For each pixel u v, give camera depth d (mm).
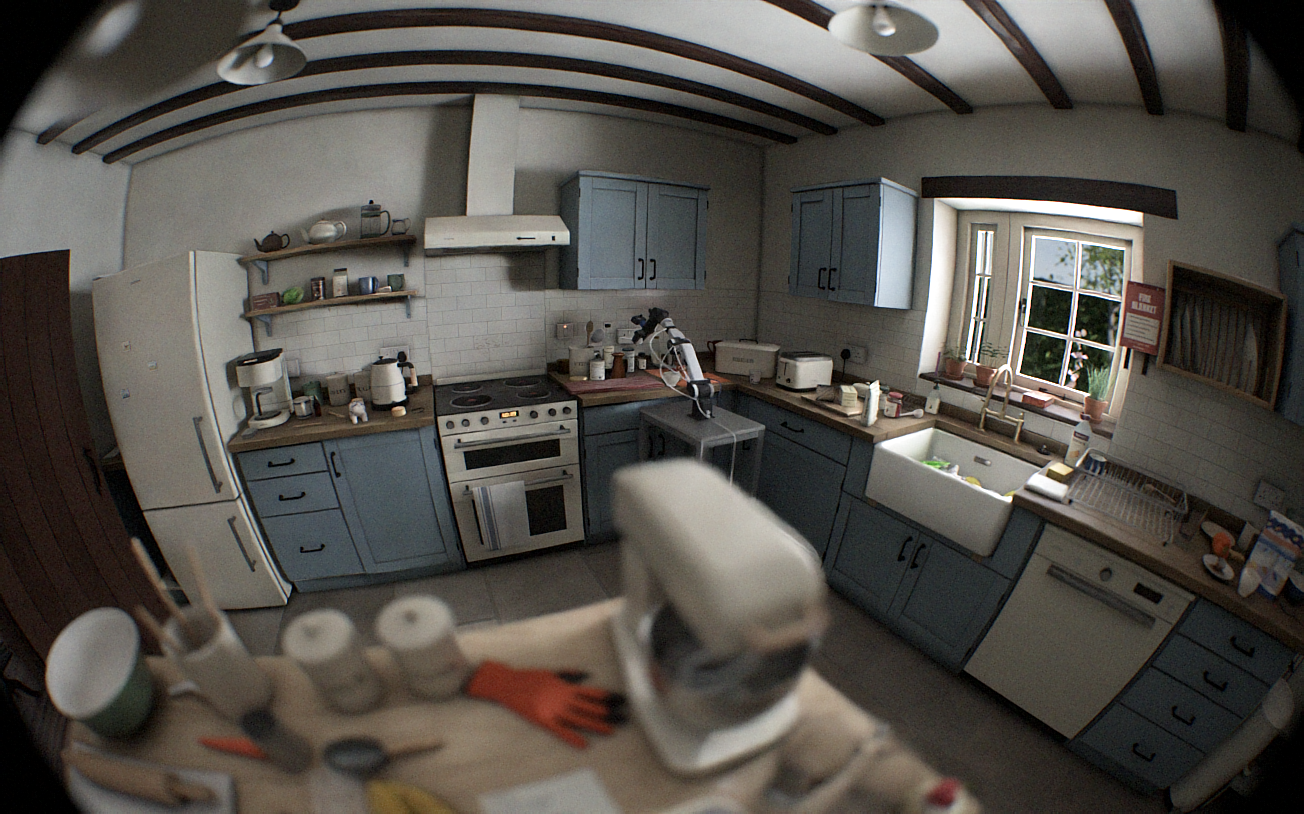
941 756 960
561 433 1912
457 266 2026
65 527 503
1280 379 353
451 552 1895
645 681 561
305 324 1735
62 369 554
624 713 521
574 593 1938
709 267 2702
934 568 1395
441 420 1708
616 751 465
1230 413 625
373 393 1685
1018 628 1058
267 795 237
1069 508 946
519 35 1092
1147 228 819
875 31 735
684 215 2175
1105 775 548
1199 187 529
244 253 1445
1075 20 400
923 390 1950
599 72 1444
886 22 640
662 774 429
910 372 2003
